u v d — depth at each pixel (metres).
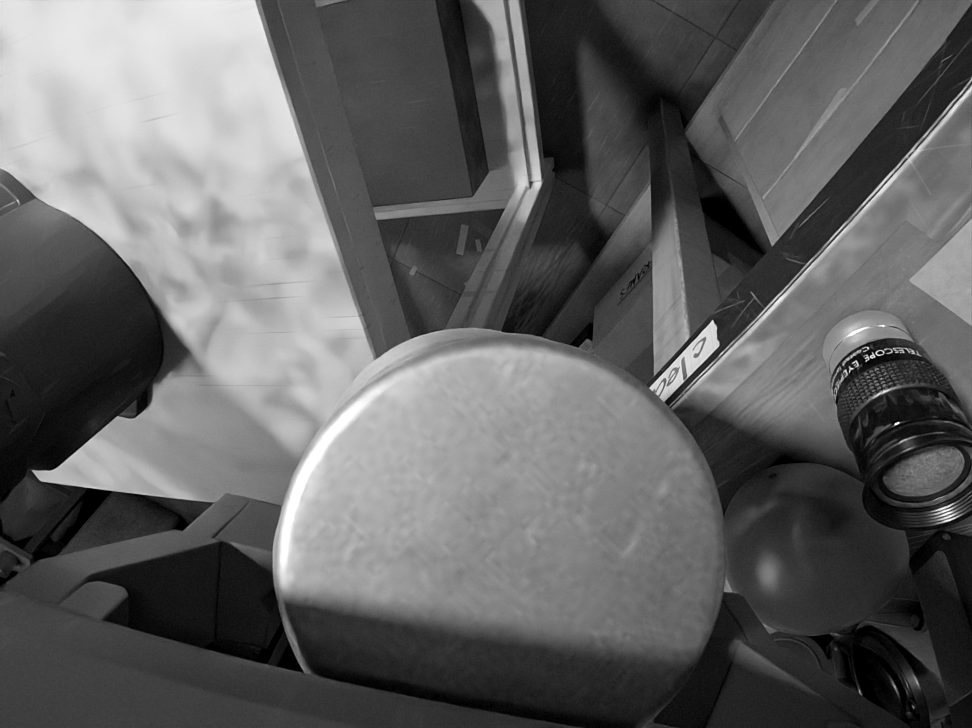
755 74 0.599
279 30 0.234
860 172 0.194
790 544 0.218
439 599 0.073
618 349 0.821
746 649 0.081
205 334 0.346
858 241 0.192
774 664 0.076
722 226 0.799
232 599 0.085
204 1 0.223
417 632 0.072
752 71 0.614
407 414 0.073
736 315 0.237
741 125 0.567
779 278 0.218
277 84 0.240
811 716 0.071
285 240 0.289
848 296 0.205
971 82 0.153
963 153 0.165
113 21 0.236
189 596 0.079
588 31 0.828
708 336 0.253
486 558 0.073
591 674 0.073
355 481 0.072
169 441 0.427
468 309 0.573
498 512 0.073
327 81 0.276
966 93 0.155
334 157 0.284
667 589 0.075
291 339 0.331
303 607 0.071
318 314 0.314
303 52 0.256
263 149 0.261
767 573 0.224
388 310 0.345
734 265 0.708
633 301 0.780
